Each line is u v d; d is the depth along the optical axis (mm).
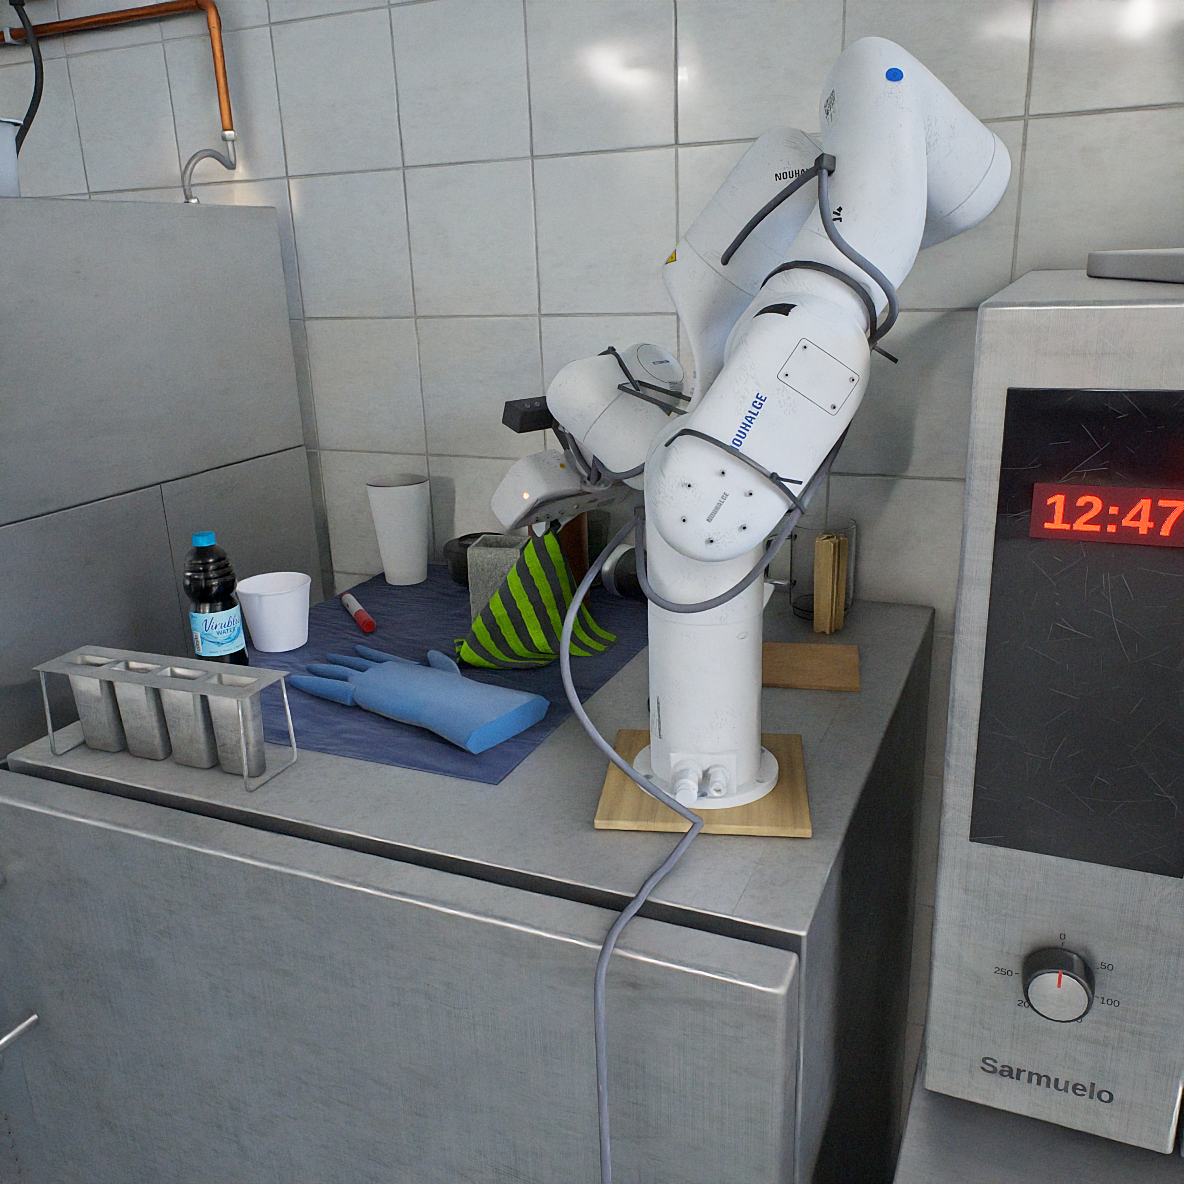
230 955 886
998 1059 765
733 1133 719
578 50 1330
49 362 1212
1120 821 678
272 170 1564
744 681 853
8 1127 1350
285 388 1582
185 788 950
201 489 1445
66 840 933
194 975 915
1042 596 657
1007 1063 763
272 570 1593
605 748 806
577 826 861
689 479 725
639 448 970
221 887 865
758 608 848
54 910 973
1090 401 614
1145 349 596
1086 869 697
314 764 986
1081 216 1160
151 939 925
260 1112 934
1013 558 657
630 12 1290
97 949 963
